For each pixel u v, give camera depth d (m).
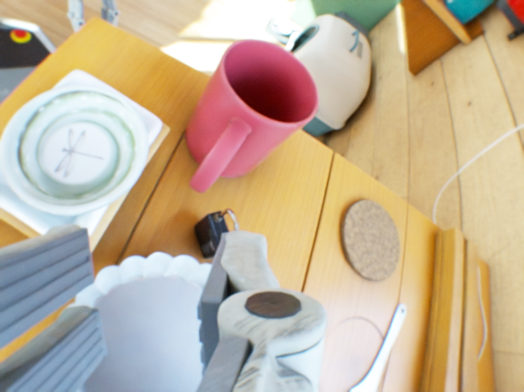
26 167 0.156
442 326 0.320
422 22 0.810
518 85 0.566
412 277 0.351
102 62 0.256
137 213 0.230
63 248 0.076
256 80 0.263
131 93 0.261
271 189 0.296
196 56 1.274
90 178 0.175
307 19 1.668
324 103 1.220
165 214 0.241
